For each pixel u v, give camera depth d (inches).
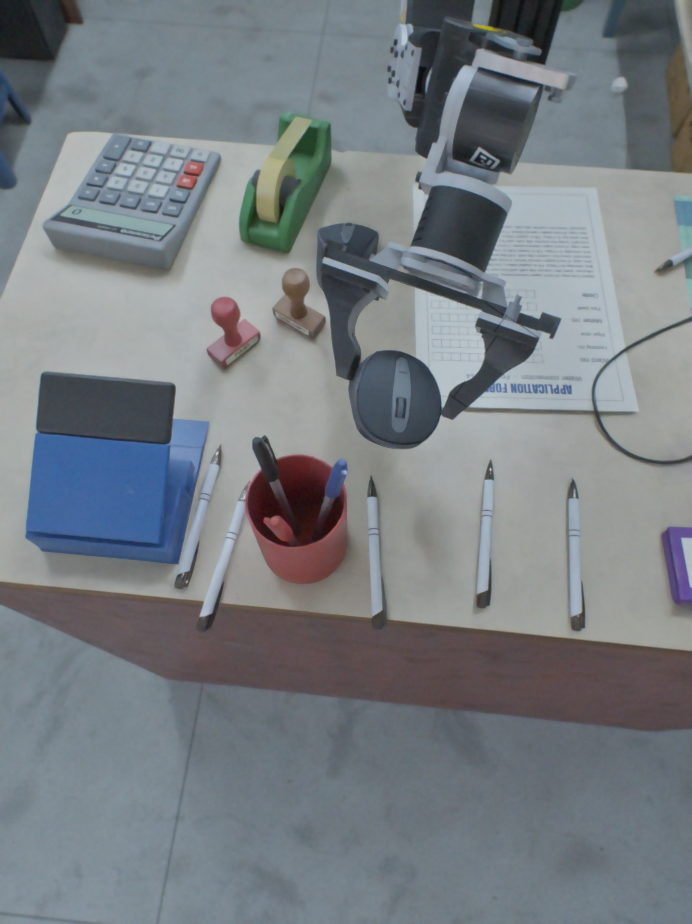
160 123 81.54
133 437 20.04
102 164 28.54
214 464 22.74
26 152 79.25
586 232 27.82
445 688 39.39
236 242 27.62
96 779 49.90
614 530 22.09
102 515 20.09
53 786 49.71
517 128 15.95
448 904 46.51
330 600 21.05
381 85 84.69
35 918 46.18
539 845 48.06
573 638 20.59
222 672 43.88
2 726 51.52
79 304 26.19
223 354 24.40
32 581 21.32
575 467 23.10
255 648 32.09
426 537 21.97
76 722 51.63
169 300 26.29
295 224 26.83
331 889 46.88
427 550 21.78
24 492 22.67
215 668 42.06
